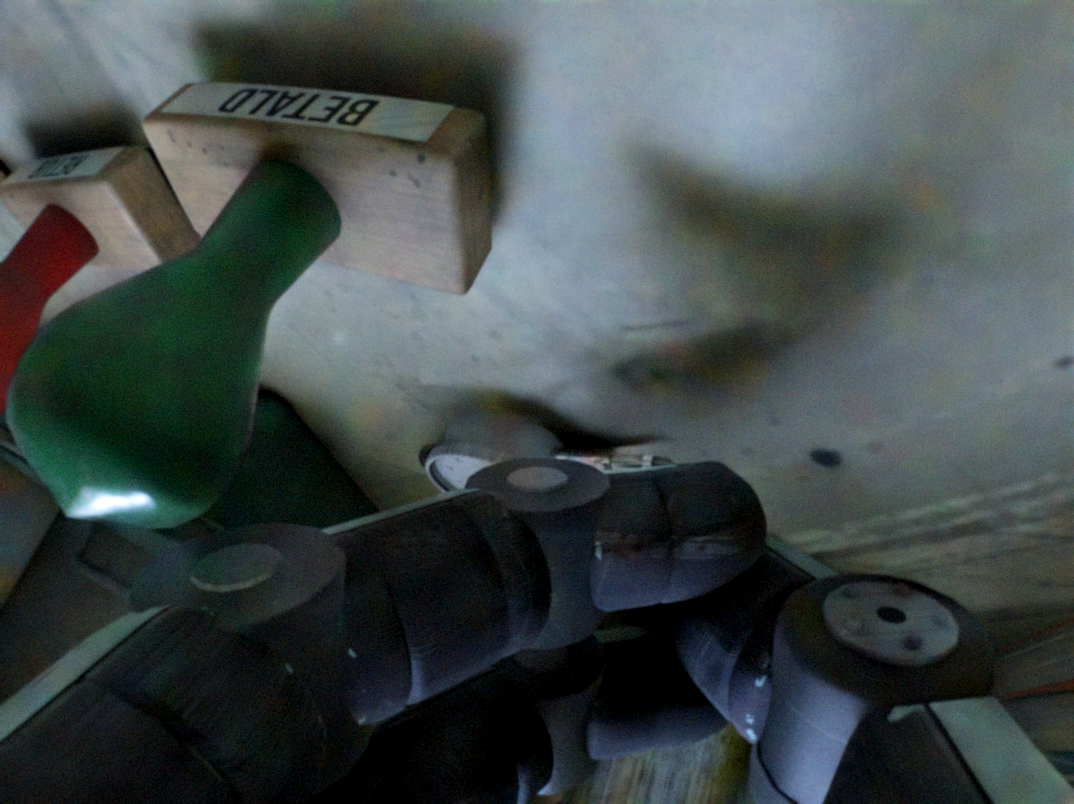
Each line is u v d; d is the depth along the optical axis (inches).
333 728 2.06
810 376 4.09
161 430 2.14
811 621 2.38
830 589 2.62
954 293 3.02
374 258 3.58
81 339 2.04
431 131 2.84
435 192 2.96
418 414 6.83
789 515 5.92
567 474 3.22
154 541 8.61
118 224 4.21
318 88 3.35
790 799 2.26
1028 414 3.50
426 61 2.99
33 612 15.95
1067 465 3.73
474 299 4.68
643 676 3.28
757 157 2.85
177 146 3.22
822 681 2.08
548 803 12.33
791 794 2.26
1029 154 2.17
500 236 3.99
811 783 2.15
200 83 3.28
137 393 2.08
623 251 3.74
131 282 2.40
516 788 2.80
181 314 2.37
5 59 3.74
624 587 2.92
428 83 3.11
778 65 2.40
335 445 8.75
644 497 3.02
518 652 3.41
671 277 3.78
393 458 8.35
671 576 2.98
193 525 6.64
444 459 6.24
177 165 3.37
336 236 3.44
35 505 14.14
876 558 6.12
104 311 2.16
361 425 7.72
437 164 2.80
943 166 2.44
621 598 2.97
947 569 5.79
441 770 2.61
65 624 15.68
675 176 3.13
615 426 5.60
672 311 4.05
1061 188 2.21
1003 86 1.99
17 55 3.67
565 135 3.14
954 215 2.63
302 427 8.15
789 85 2.46
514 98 3.04
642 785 7.07
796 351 3.93
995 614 6.38
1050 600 5.59
